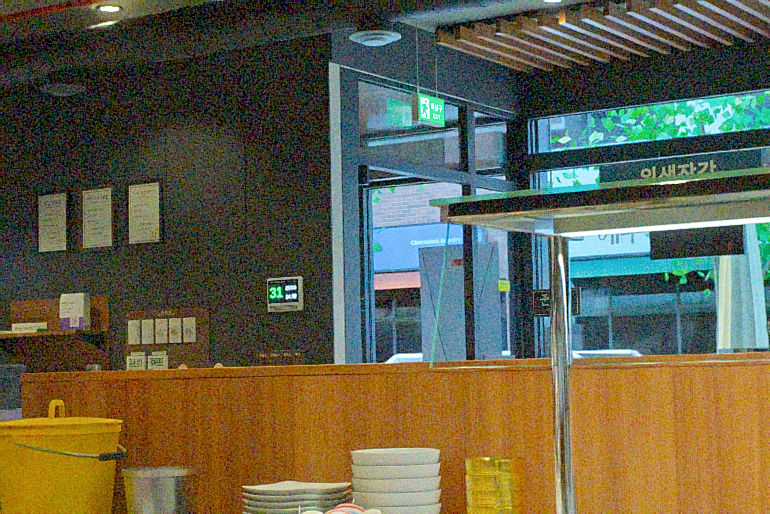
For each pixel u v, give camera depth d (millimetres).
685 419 2205
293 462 2579
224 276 7474
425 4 6237
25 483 2555
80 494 2567
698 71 8166
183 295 7609
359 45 7398
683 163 1800
